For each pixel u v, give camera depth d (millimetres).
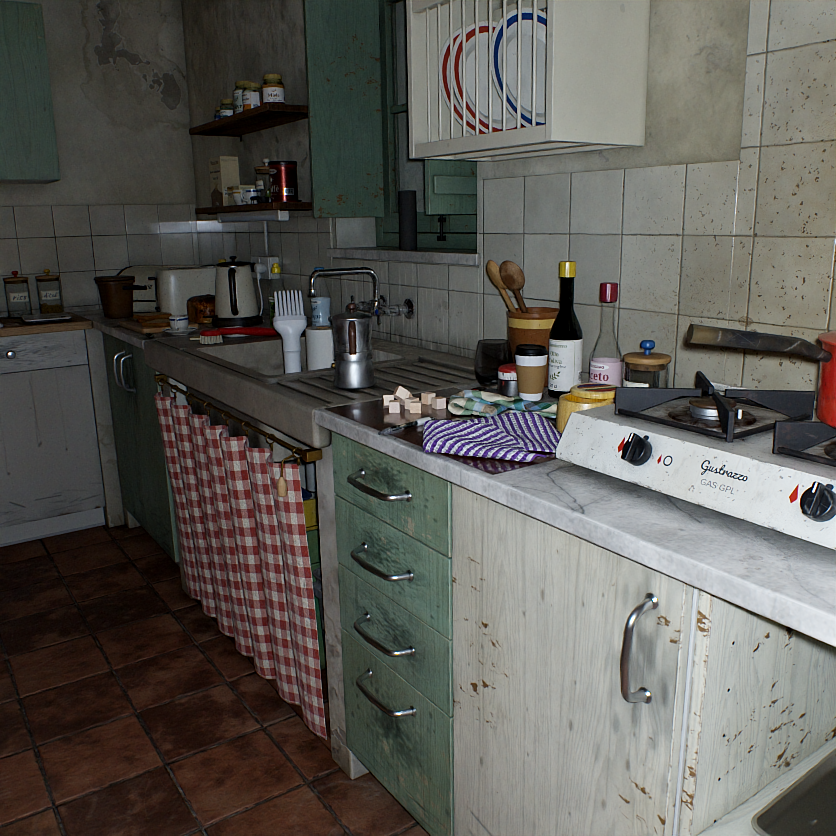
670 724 936
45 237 3307
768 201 1328
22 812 1689
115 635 2434
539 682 1134
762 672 984
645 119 1519
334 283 2640
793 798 1017
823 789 1039
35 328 2953
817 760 1098
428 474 1294
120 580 2815
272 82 2633
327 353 2253
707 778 958
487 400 1473
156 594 2712
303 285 2834
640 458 1015
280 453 1902
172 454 2412
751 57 1310
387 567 1458
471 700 1291
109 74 3330
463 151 1610
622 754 1013
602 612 1005
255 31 2870
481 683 1259
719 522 932
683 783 959
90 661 2288
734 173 1372
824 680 1091
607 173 1607
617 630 987
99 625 2497
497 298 1956
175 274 2998
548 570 1080
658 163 1511
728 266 1411
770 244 1337
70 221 3350
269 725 1991
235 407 1891
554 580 1073
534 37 1407
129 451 3027
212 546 2251
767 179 1323
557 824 1150
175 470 2426
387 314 2242
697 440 994
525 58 1566
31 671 2238
